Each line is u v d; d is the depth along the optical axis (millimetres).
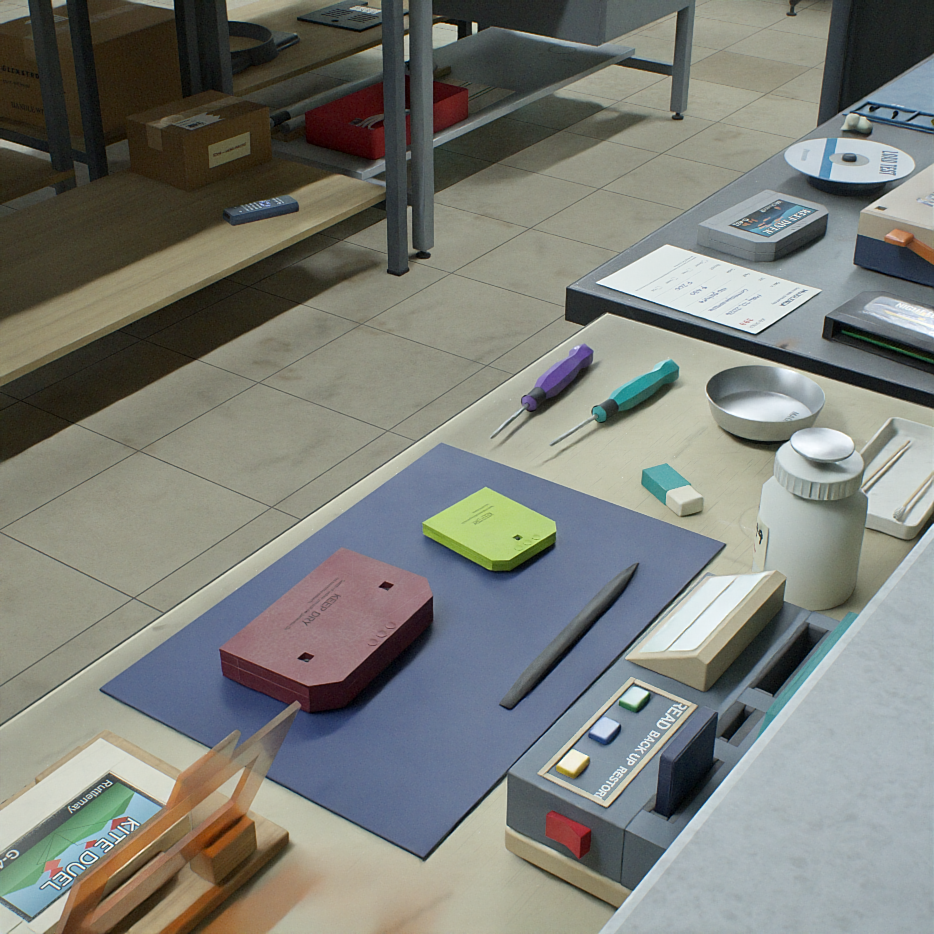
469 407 1056
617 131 3956
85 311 2614
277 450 2567
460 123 3522
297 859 694
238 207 2964
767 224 1291
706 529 926
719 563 895
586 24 3580
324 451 2564
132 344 2905
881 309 1149
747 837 295
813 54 4553
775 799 304
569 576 880
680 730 691
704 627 731
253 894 676
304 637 799
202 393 2738
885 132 1548
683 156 3796
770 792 305
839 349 1132
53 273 2749
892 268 1236
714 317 1176
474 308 3043
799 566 840
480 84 3772
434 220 3437
